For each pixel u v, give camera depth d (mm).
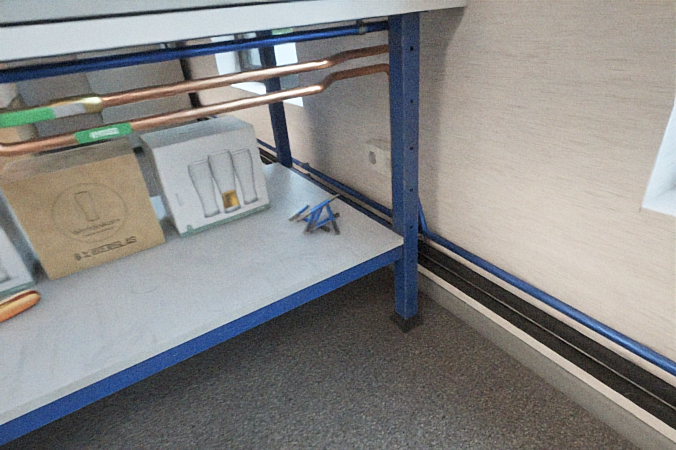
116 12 475
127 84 2637
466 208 955
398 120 821
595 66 614
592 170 670
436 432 821
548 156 730
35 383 649
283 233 1018
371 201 1263
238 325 786
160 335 723
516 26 700
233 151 1040
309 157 1631
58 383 644
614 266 692
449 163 954
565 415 828
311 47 1327
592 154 661
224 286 838
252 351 1068
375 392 920
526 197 800
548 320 806
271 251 946
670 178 645
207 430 873
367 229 997
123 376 693
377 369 977
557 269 793
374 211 1329
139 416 921
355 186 1383
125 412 934
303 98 1501
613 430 791
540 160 746
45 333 757
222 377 1000
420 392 909
